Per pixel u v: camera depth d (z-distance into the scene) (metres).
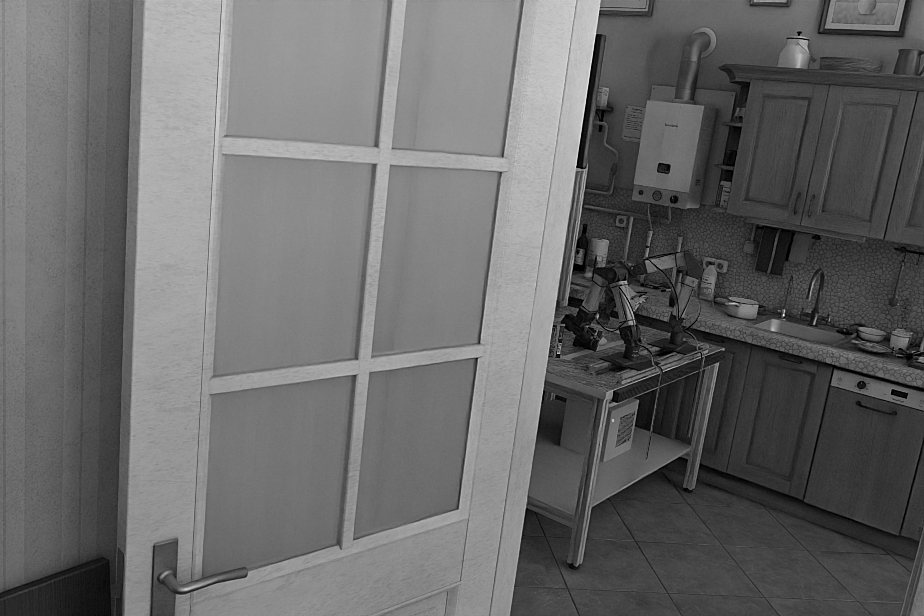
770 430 4.328
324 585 1.597
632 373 3.537
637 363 3.653
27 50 1.271
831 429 4.146
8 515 1.418
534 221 1.733
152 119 1.171
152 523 1.324
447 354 1.668
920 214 4.031
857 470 4.092
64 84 1.325
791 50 4.422
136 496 1.295
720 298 4.980
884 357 4.066
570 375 3.521
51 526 1.484
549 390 3.532
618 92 5.296
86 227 1.408
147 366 1.255
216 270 1.300
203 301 1.289
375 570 1.677
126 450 1.278
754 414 4.375
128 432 1.267
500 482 1.867
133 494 1.291
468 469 1.794
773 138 4.410
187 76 1.188
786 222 4.413
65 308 1.412
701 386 4.531
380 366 1.561
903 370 3.882
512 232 1.698
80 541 1.536
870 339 4.286
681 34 5.009
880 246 4.462
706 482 4.620
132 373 1.243
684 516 4.187
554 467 3.985
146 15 1.132
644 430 4.632
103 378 1.497
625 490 4.406
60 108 1.329
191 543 1.380
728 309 4.609
